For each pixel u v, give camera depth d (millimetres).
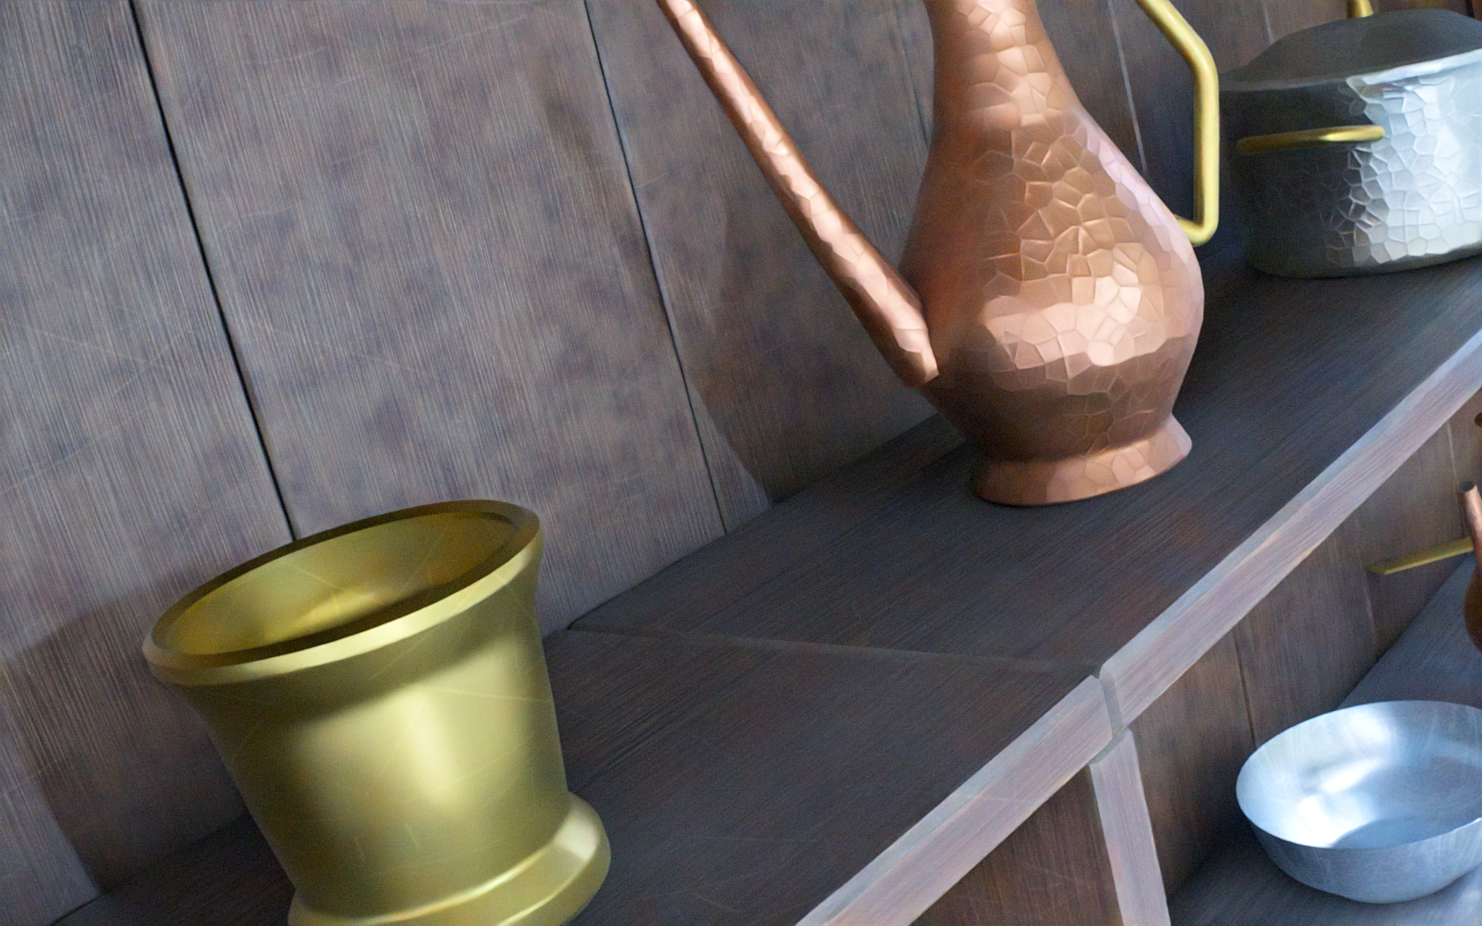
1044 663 491
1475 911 858
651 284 654
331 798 373
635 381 648
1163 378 613
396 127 563
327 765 370
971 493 659
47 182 466
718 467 682
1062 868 498
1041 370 591
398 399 565
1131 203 602
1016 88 595
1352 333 754
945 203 604
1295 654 1072
